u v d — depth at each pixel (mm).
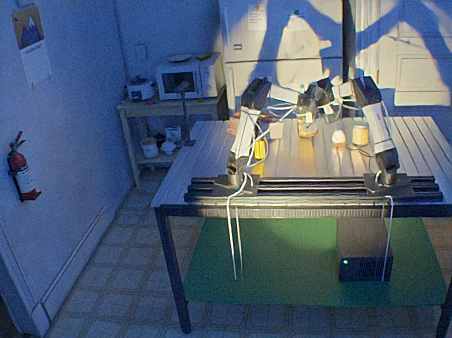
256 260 2443
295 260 2408
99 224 3132
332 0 2475
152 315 2435
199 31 3443
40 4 2384
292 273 2315
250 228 2723
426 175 1856
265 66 2734
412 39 2476
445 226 2871
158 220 1932
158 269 2800
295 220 2750
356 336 2152
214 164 2150
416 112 2692
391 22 2451
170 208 1838
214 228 2760
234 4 2576
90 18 3026
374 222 2360
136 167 3614
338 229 2341
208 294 2234
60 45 2632
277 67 2725
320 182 1872
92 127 3086
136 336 2298
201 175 2086
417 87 2620
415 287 2102
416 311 2240
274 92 1777
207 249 2575
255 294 2202
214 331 2292
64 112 2698
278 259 2431
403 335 2108
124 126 3423
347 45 3013
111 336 2307
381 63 2578
